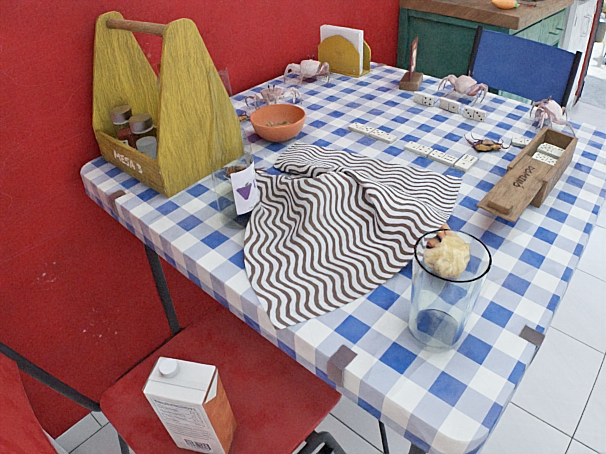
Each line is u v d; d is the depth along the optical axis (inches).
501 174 27.81
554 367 47.86
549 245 22.26
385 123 33.98
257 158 30.35
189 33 23.24
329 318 19.19
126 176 29.33
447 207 25.07
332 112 35.88
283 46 42.89
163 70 22.97
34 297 32.73
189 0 32.85
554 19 61.05
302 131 33.33
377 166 28.86
